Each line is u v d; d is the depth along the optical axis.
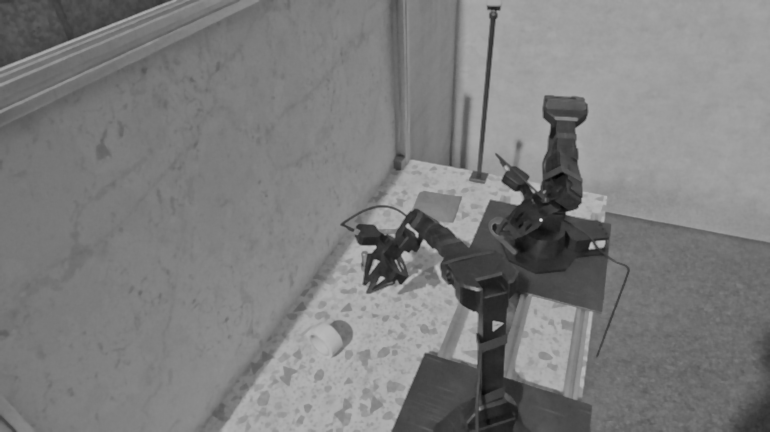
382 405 1.111
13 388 0.661
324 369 1.191
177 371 0.966
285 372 1.189
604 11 2.178
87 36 0.650
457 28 2.467
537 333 1.249
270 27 1.005
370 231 1.050
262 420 1.095
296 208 1.260
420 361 1.198
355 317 1.313
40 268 0.661
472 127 2.767
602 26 2.216
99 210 0.726
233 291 1.082
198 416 1.061
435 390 1.095
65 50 0.615
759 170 2.331
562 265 1.370
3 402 0.612
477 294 0.747
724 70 2.140
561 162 1.026
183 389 0.995
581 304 1.270
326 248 1.477
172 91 0.805
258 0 0.893
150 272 0.845
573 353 1.163
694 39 2.113
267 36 1.002
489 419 0.889
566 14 2.242
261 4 0.963
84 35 0.685
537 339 1.235
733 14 2.010
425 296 1.362
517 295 1.351
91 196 0.708
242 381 1.174
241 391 1.153
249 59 0.965
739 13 2.000
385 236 1.074
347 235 1.577
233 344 1.127
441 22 2.222
